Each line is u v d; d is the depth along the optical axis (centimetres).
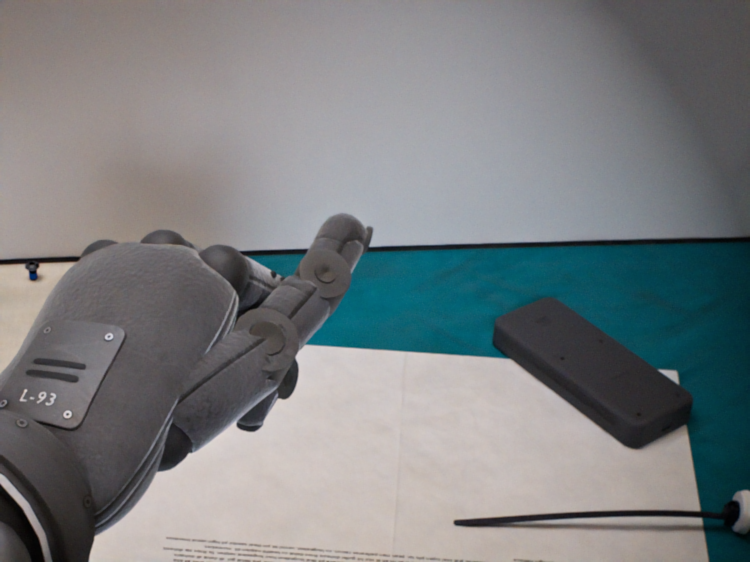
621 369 94.8
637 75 102.5
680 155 106.3
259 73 101.7
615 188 107.8
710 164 106.8
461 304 104.2
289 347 50.4
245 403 49.8
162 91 102.2
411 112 103.8
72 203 107.1
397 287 105.9
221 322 49.6
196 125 103.8
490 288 105.7
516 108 103.8
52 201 106.9
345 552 85.1
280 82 102.1
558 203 108.4
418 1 98.9
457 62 101.6
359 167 106.2
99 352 48.4
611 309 103.4
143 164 105.5
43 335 49.8
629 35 100.7
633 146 105.8
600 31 100.5
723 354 99.1
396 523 86.9
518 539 85.6
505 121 104.4
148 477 47.8
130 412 47.3
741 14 99.9
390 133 104.7
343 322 102.7
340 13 99.3
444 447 92.1
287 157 105.5
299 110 103.4
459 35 100.5
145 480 47.7
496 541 85.5
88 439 46.8
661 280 106.2
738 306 103.5
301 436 93.2
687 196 108.3
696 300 104.2
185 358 48.6
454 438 92.8
